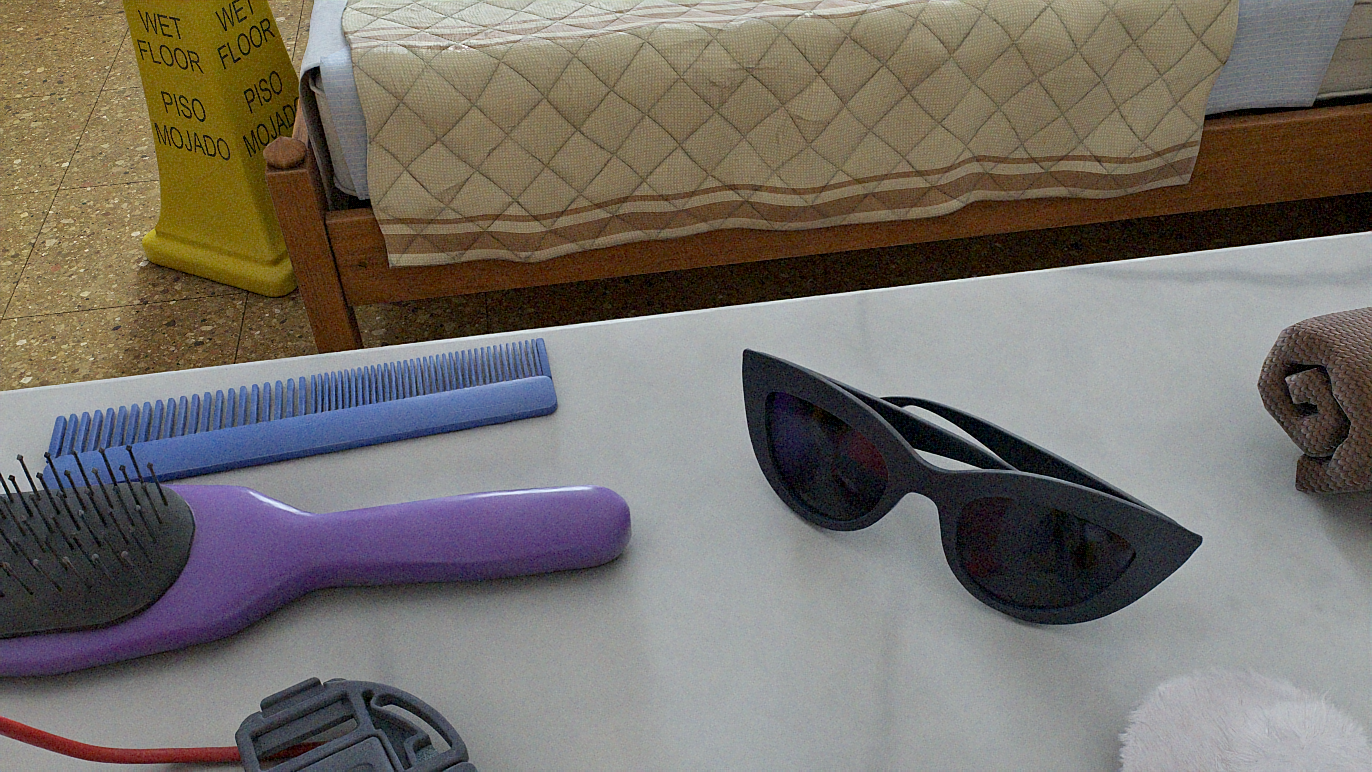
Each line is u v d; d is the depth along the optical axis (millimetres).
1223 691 295
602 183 1557
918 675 335
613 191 1566
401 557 351
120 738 325
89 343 1899
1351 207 2114
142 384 435
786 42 1490
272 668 341
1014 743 318
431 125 1469
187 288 2004
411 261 1571
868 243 1702
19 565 344
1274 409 386
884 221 1660
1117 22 1544
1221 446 400
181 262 2017
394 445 408
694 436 408
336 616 354
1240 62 1631
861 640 344
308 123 1520
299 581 350
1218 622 346
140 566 343
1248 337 442
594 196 1567
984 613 350
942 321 453
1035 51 1538
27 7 2866
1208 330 445
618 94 1487
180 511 359
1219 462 394
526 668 339
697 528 377
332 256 1568
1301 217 2094
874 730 322
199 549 352
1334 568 360
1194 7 1548
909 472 351
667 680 335
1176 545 324
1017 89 1576
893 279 1983
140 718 329
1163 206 1745
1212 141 1679
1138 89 1604
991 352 438
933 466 349
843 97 1547
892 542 371
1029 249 2039
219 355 1870
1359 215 2095
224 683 337
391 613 355
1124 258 2014
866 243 1701
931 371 431
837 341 445
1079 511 330
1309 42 1626
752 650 342
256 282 1964
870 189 1629
